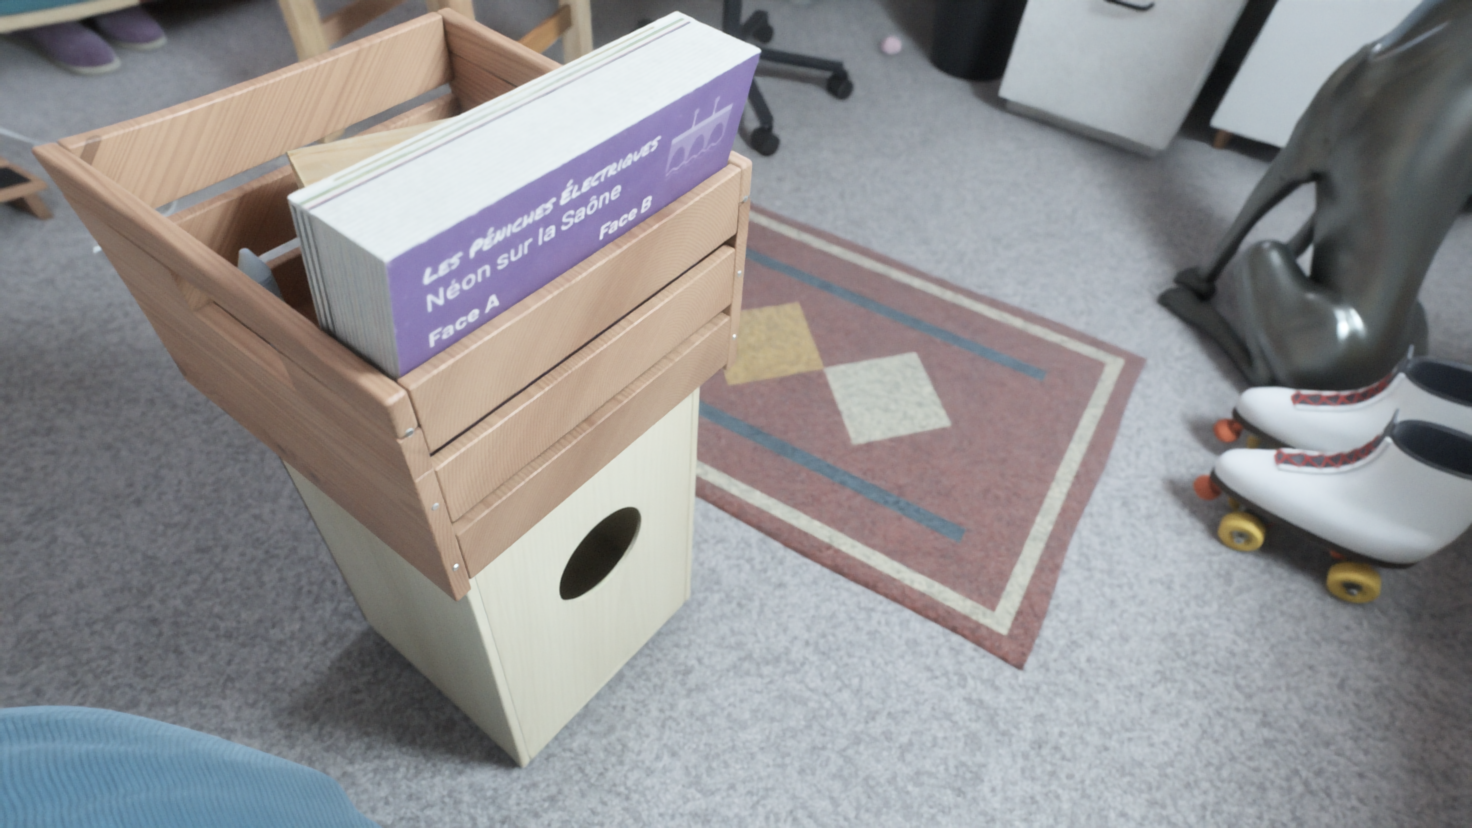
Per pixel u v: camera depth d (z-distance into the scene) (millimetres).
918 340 1598
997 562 1296
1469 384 1250
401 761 1064
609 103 553
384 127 831
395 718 1096
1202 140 2126
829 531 1310
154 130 676
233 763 702
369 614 1114
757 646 1188
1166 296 1694
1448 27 1260
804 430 1437
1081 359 1593
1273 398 1360
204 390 789
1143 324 1676
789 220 1808
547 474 693
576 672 1031
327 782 796
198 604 1179
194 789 649
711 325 802
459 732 1090
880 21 2428
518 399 623
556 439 677
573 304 605
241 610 1176
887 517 1335
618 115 544
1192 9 1786
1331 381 1429
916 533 1319
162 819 608
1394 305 1372
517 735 988
